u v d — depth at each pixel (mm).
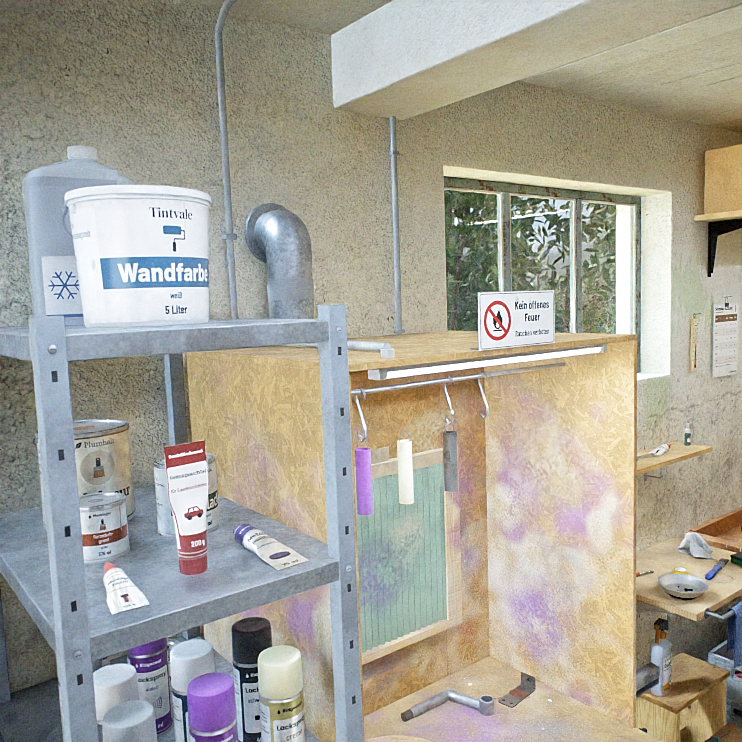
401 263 1833
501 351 1230
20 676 1328
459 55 1343
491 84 1526
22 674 1329
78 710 784
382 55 1518
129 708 901
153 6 1404
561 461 1657
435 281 1909
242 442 1311
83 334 765
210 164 1496
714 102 2389
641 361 2768
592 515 1602
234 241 1541
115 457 1182
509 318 1232
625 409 1509
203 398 1433
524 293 1252
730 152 2600
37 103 1285
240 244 1550
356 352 1254
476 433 1823
